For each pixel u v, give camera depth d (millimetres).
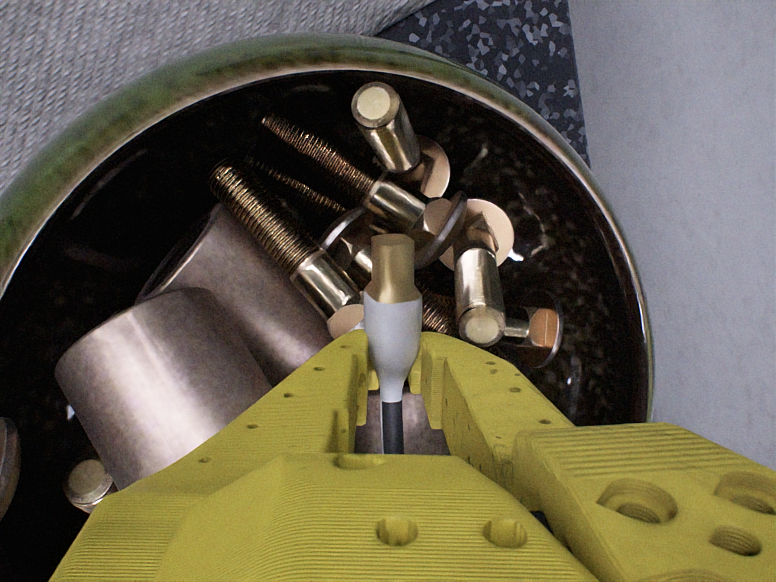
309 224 195
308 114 182
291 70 140
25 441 166
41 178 131
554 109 236
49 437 171
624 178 402
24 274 130
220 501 60
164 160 171
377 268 117
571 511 55
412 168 168
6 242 128
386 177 163
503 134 187
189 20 192
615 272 177
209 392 121
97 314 175
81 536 60
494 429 89
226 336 132
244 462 79
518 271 212
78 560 57
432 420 116
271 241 154
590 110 416
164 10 189
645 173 384
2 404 161
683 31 334
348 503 52
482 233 176
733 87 315
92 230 168
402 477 56
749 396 352
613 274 189
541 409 94
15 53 179
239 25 196
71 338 172
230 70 137
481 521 50
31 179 132
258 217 155
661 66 353
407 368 122
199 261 150
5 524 159
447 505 52
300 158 162
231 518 56
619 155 401
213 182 157
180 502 64
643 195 390
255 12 198
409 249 115
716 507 52
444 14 219
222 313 137
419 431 175
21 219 128
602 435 67
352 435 105
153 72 143
